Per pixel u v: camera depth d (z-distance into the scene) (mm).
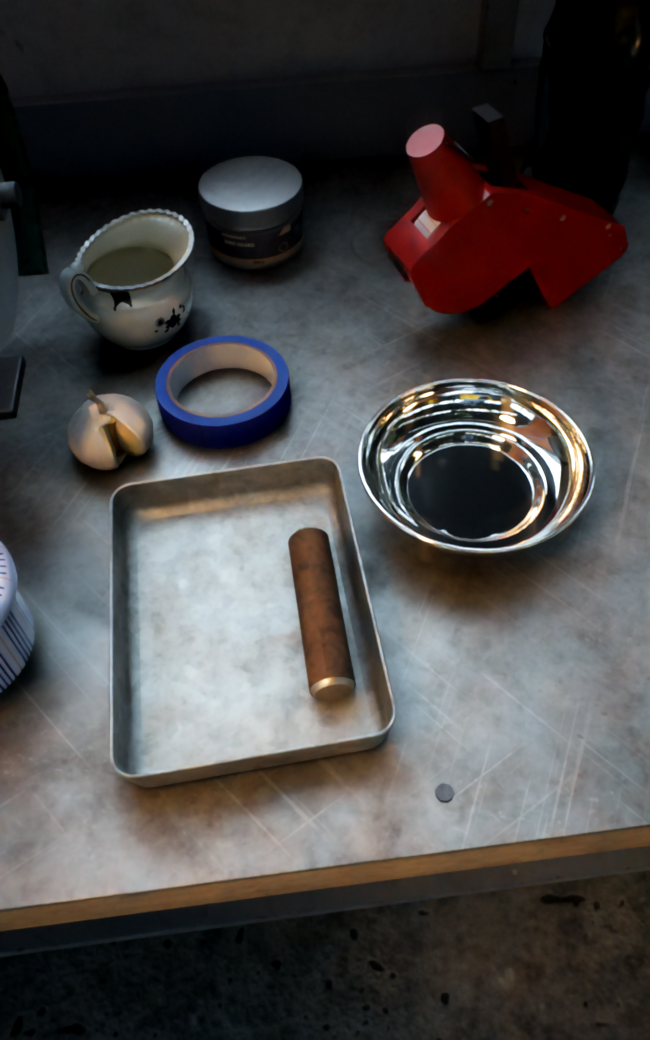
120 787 444
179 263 622
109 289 608
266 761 433
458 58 833
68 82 807
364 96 794
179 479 542
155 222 656
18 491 576
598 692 473
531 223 610
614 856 1085
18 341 677
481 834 425
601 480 571
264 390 634
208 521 551
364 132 822
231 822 432
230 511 556
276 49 806
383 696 456
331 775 446
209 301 704
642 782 440
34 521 559
